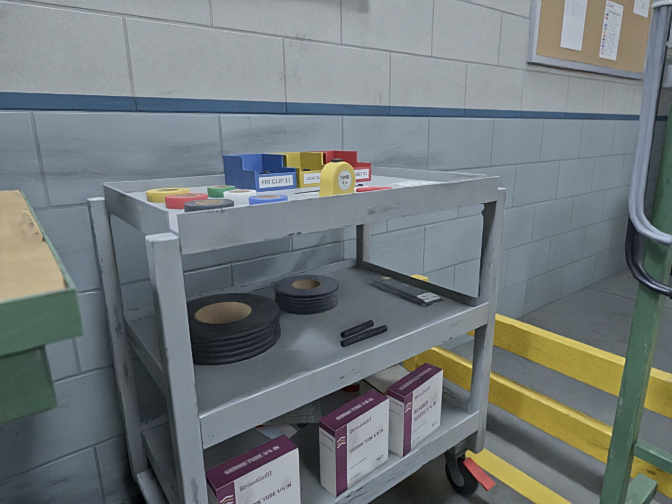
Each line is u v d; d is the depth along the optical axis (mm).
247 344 840
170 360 590
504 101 1865
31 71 885
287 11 1191
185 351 600
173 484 935
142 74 1008
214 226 589
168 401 621
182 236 566
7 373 321
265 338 871
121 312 985
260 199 713
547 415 1246
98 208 915
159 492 1026
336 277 1323
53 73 908
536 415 1275
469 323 1014
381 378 1178
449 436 1061
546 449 1363
